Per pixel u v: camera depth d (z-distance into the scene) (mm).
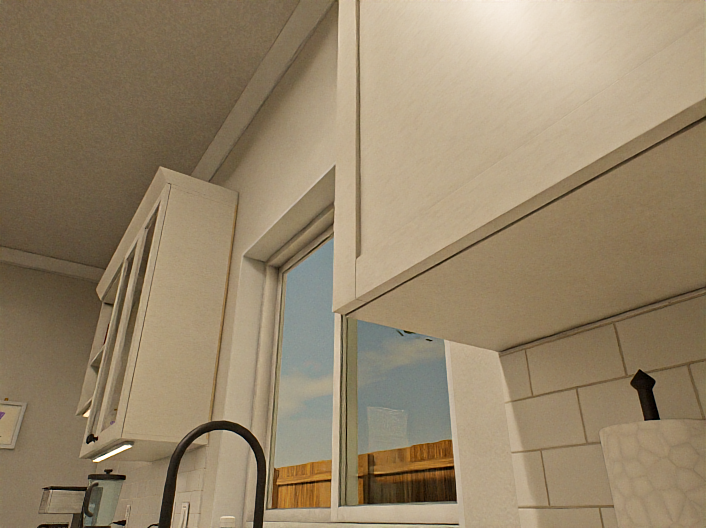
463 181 531
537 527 706
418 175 604
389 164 667
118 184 3228
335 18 1922
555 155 426
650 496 446
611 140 384
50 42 2260
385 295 625
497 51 537
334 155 1614
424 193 584
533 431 749
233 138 2724
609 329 690
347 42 875
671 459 447
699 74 339
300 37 2156
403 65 703
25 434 3660
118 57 2335
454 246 514
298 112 2007
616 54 409
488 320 706
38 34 2222
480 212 485
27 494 3540
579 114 415
